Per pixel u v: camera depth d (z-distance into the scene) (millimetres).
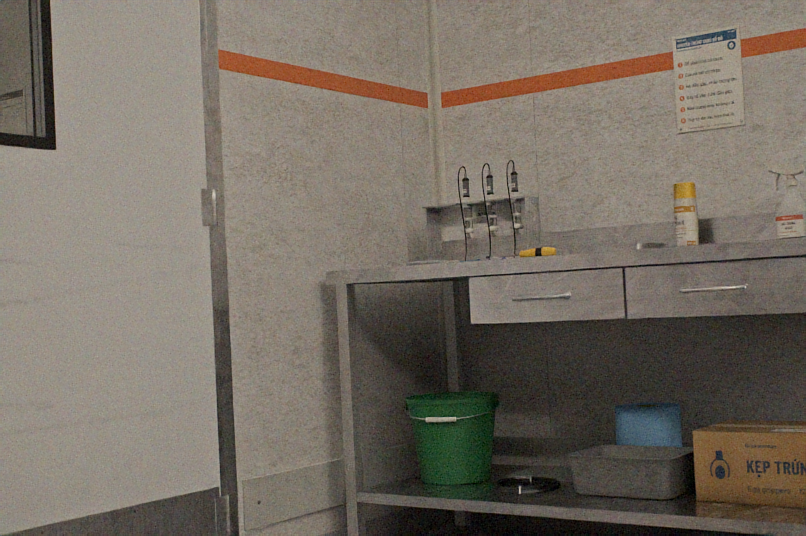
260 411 3236
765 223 3256
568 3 3720
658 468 2973
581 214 3696
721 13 3421
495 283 3062
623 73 3607
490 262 3057
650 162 3556
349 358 3367
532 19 3799
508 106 3854
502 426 3874
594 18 3666
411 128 3917
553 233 3655
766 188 3344
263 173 3302
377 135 3757
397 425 3755
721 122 3418
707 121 3444
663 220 3532
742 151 3386
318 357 3453
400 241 3828
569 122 3720
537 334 3794
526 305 3006
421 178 3948
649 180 3558
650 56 3553
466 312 3957
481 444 3409
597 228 3564
